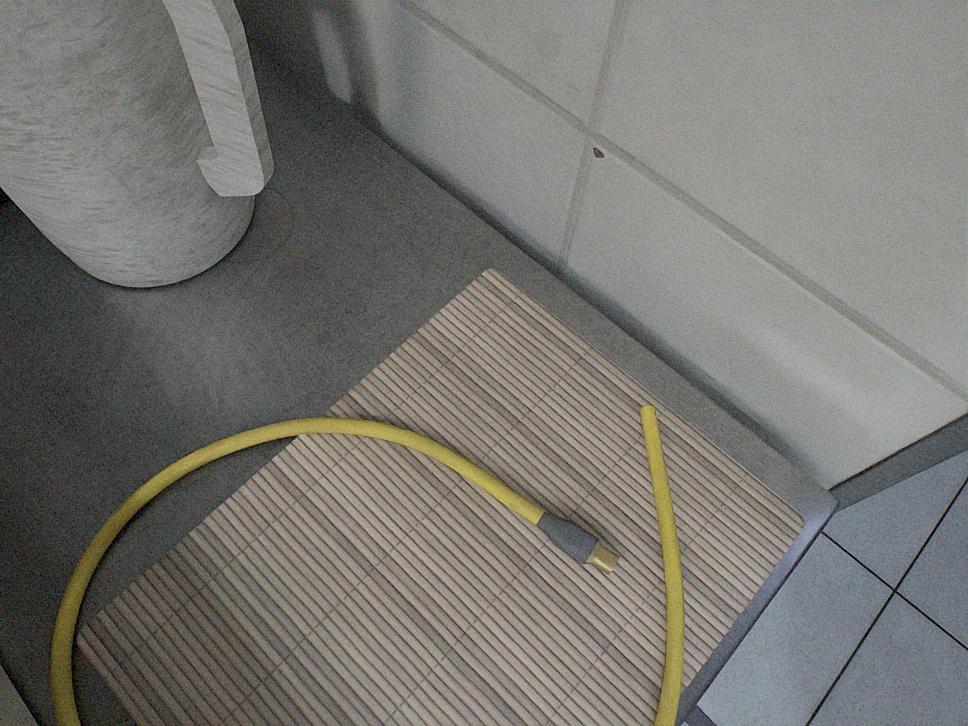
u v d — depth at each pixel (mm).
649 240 352
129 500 331
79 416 357
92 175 304
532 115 351
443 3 341
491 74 352
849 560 1187
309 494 338
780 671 1110
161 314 383
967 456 1273
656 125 296
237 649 308
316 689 302
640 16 264
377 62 422
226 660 306
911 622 1147
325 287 393
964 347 261
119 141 297
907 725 1082
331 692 302
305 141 438
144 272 372
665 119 290
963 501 1236
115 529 327
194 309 385
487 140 395
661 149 303
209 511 338
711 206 305
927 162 224
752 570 328
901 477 334
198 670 304
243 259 400
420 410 358
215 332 380
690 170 299
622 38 277
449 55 366
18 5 235
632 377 375
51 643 311
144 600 316
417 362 370
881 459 338
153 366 370
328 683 303
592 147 335
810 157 253
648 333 411
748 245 305
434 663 308
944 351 269
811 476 391
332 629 313
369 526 333
